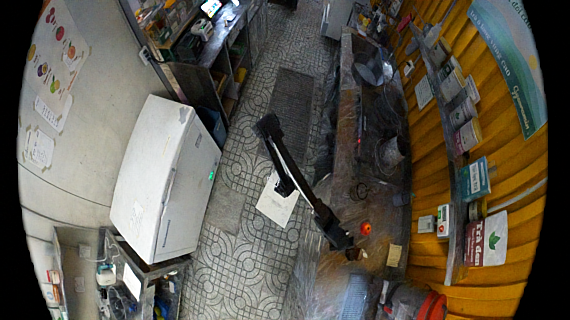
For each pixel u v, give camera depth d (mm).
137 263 996
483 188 214
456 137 386
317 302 686
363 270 749
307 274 901
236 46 1645
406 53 1007
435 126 707
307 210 1448
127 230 655
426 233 611
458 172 362
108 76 550
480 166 247
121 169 774
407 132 987
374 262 764
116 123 724
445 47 450
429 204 666
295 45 2434
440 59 517
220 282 1343
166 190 821
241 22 1330
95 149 531
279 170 787
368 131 951
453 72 392
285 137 1896
